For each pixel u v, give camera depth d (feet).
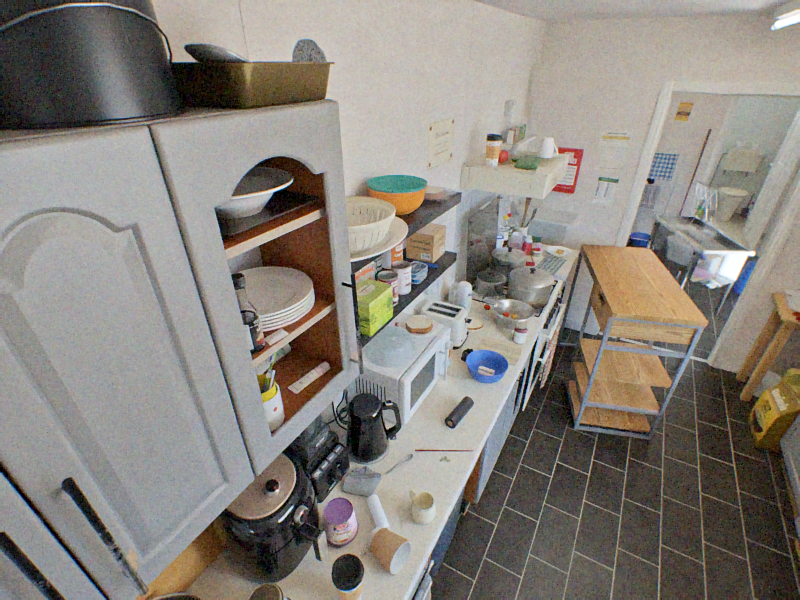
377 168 5.108
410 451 5.285
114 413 1.898
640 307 7.858
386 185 5.119
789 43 7.936
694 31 8.509
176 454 2.271
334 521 4.115
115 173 1.636
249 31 3.112
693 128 16.808
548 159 7.823
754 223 18.777
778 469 8.537
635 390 9.349
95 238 1.642
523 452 8.904
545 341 9.650
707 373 11.131
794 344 10.197
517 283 8.084
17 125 1.534
